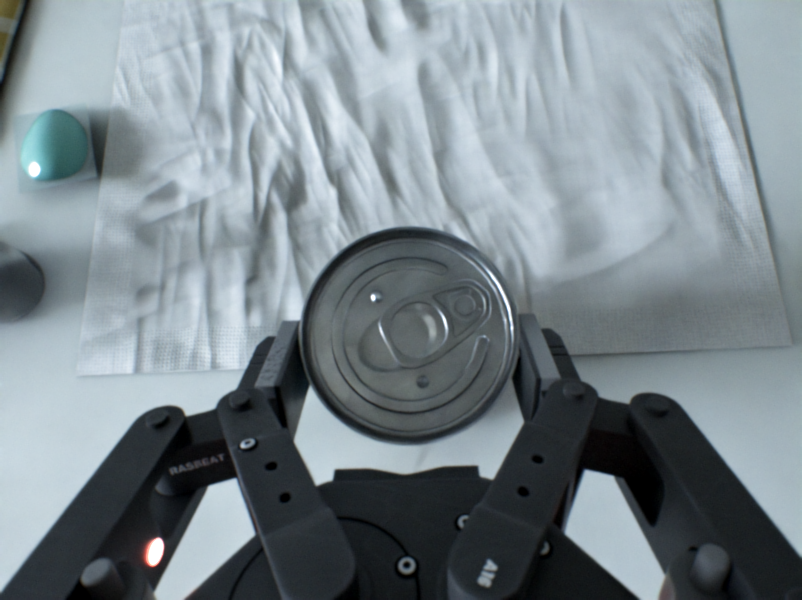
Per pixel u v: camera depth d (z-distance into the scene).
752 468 0.240
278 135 0.290
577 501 0.238
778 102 0.289
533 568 0.084
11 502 0.245
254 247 0.273
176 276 0.270
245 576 0.088
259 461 0.103
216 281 0.269
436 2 0.311
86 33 0.314
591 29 0.303
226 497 0.243
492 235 0.271
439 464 0.244
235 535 0.238
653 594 0.227
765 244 0.266
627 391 0.250
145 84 0.301
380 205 0.277
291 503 0.094
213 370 0.258
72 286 0.272
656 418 0.118
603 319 0.258
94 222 0.281
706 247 0.266
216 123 0.293
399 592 0.085
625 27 0.302
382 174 0.282
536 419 0.118
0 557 0.239
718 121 0.285
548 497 0.093
